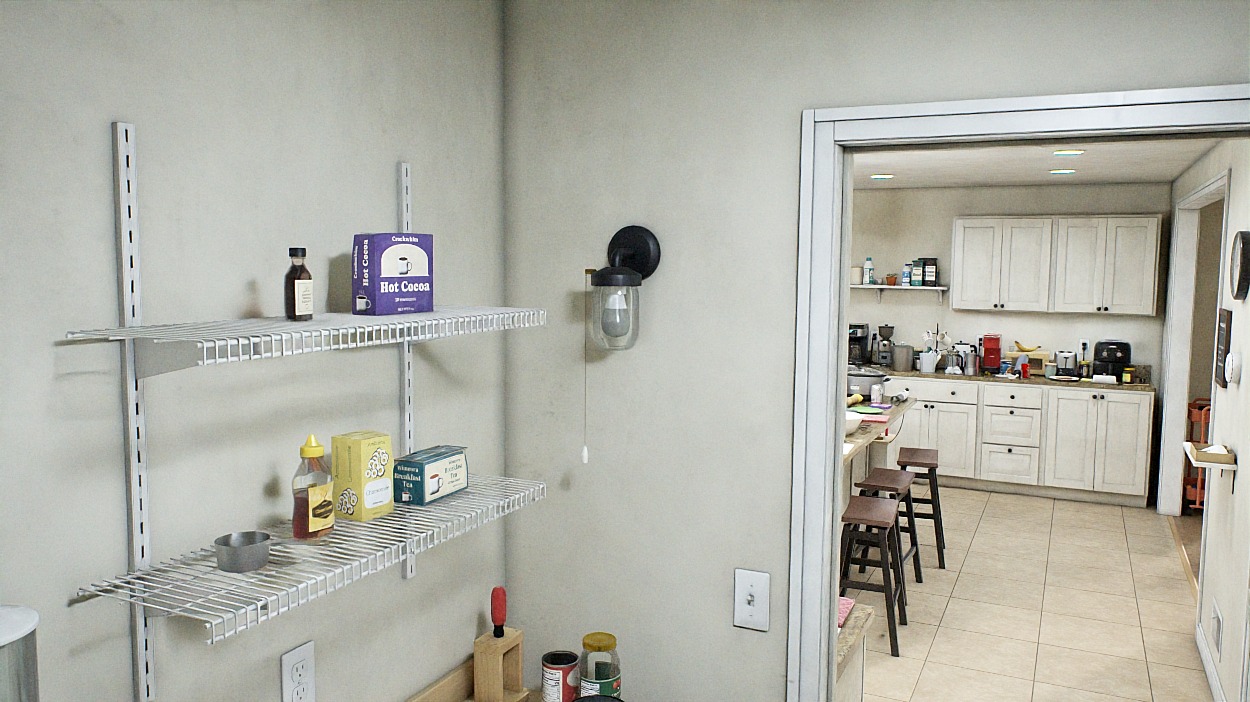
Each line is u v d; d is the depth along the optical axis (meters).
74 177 1.162
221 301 1.370
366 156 1.631
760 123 1.767
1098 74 1.520
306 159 1.506
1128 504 7.103
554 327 1.995
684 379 1.875
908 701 3.942
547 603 2.057
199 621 1.363
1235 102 1.435
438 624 1.885
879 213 8.280
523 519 2.067
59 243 1.149
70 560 1.181
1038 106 1.547
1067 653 4.437
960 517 6.753
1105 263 7.252
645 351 1.907
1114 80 1.511
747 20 1.763
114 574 1.237
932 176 7.007
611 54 1.888
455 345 1.891
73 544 1.184
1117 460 7.028
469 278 1.923
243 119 1.390
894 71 1.656
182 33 1.290
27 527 1.130
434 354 1.831
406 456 1.621
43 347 1.137
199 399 1.344
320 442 1.565
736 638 1.871
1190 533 6.409
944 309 8.107
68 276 1.161
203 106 1.326
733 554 1.859
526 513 2.063
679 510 1.903
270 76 1.432
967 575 5.517
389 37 1.669
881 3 1.656
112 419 1.224
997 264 7.587
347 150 1.588
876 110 1.659
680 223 1.853
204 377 1.350
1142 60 1.492
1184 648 4.507
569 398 1.993
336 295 1.582
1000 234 7.559
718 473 1.860
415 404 1.786
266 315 1.447
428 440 1.827
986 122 1.589
